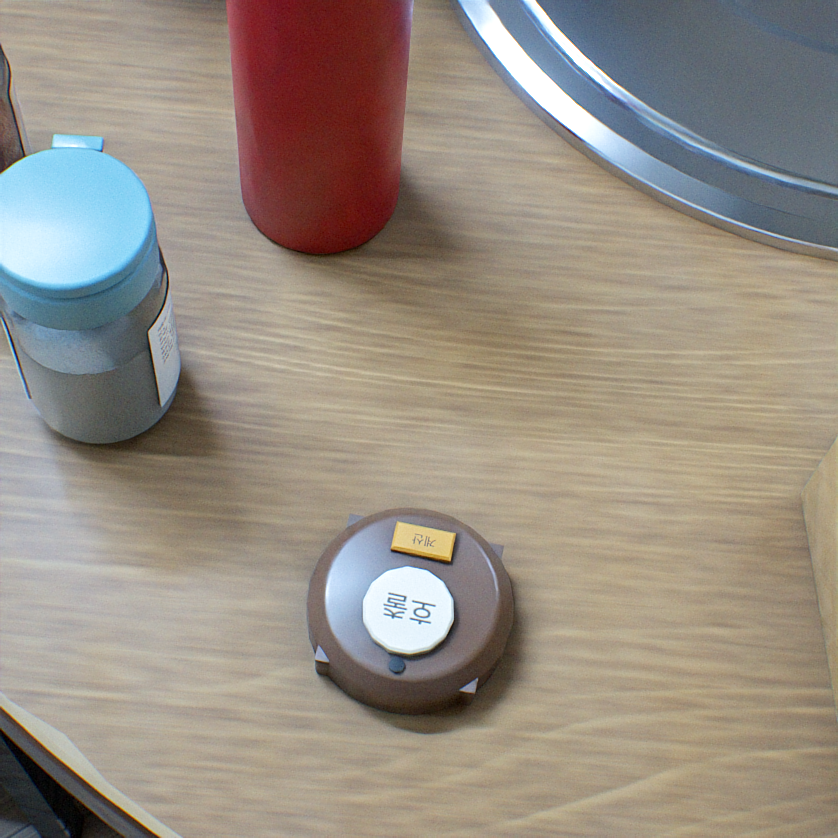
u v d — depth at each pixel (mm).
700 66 598
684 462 539
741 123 588
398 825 480
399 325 556
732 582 521
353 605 489
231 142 586
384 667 481
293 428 536
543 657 506
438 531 498
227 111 592
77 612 503
